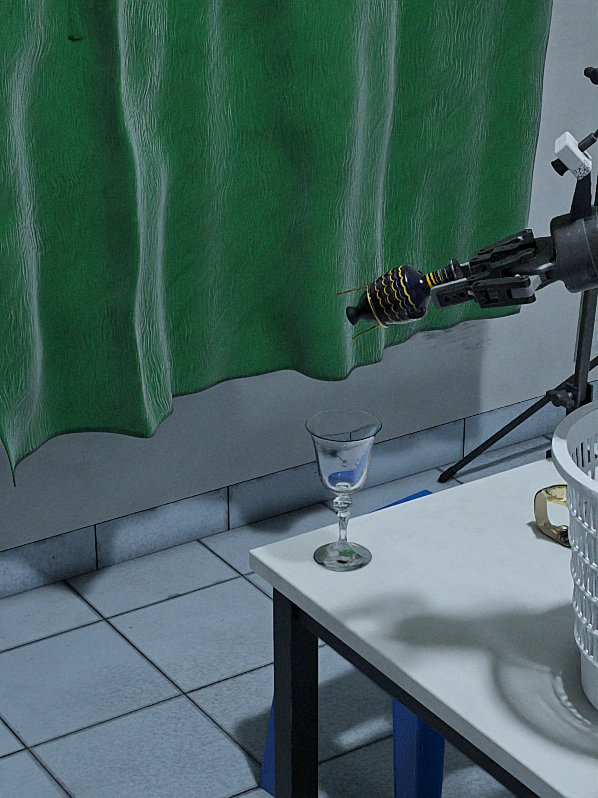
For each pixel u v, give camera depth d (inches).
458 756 120.42
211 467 145.77
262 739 122.24
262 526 149.39
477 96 132.74
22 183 115.41
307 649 86.50
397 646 77.83
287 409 147.94
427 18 127.36
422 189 132.91
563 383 153.10
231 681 128.62
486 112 134.05
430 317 138.10
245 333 130.48
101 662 130.91
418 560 84.56
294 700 87.19
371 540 86.31
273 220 127.09
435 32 127.98
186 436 143.37
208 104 121.22
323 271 126.61
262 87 123.05
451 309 138.61
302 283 127.20
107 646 132.85
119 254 119.20
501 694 74.49
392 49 126.45
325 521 150.14
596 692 72.97
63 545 140.59
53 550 140.24
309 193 125.13
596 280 68.67
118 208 117.82
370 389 151.99
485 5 129.80
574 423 72.73
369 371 151.26
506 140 135.33
